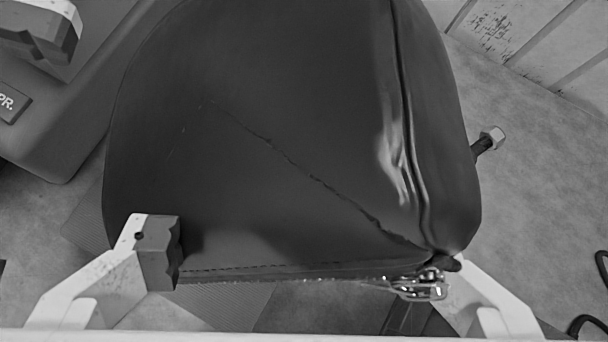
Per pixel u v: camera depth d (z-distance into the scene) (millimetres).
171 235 125
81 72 337
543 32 459
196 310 384
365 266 106
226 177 120
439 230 95
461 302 118
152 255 121
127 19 353
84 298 104
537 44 466
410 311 357
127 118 156
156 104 146
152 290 129
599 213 454
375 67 99
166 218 130
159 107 144
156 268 124
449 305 123
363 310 402
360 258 106
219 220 123
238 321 385
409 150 94
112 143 160
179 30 148
